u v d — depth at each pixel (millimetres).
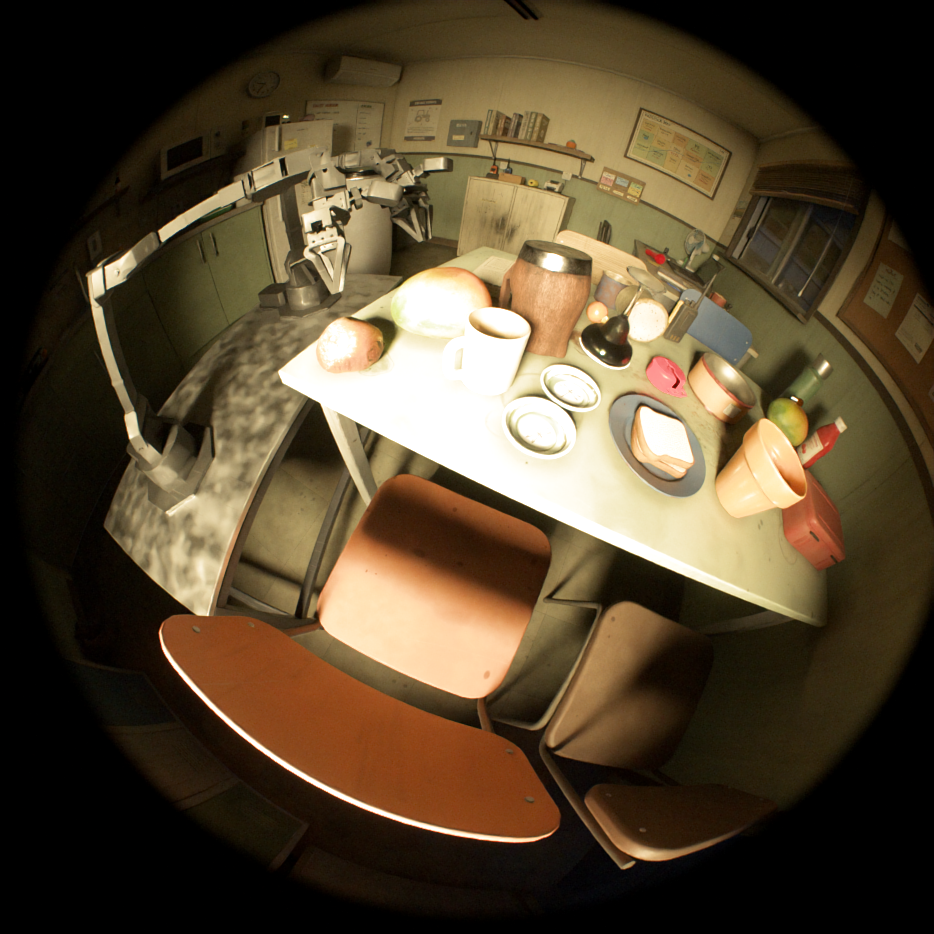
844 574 258
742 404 435
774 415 499
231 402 474
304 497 989
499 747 214
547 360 468
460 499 620
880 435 223
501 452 348
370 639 431
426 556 540
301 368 375
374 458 1138
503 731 651
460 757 175
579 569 1019
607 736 361
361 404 354
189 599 259
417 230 417
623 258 880
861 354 289
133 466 327
